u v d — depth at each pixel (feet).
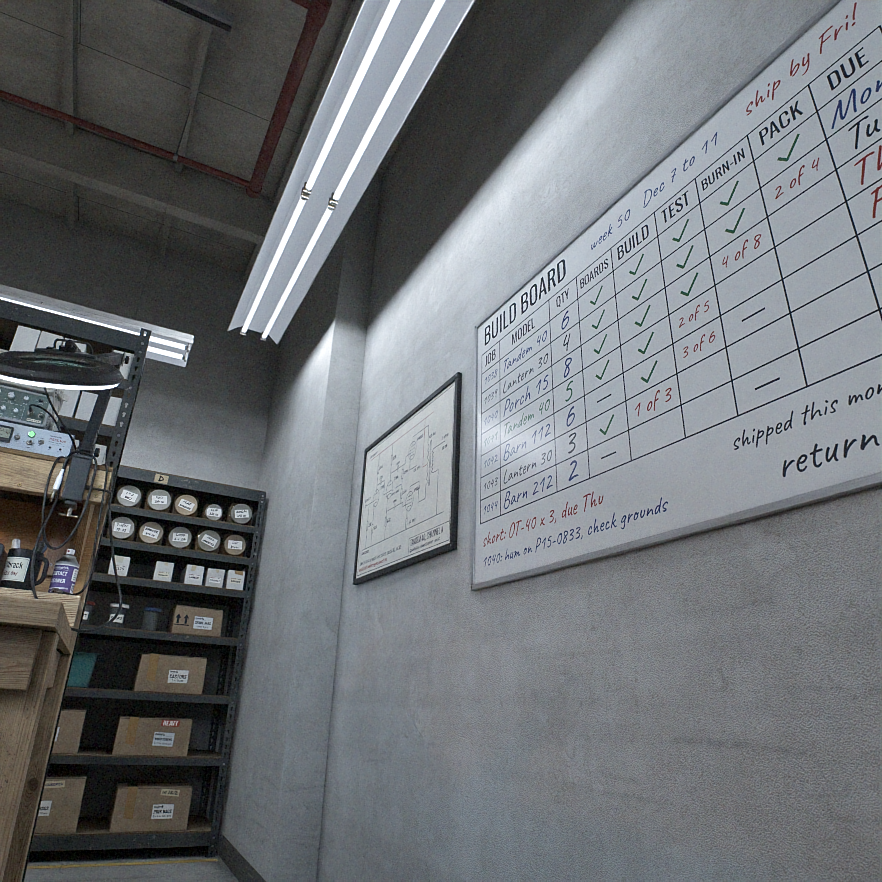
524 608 5.177
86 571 5.974
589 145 5.822
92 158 11.530
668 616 3.836
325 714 8.557
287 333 14.856
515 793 4.750
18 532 5.806
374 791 6.894
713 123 4.353
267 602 10.768
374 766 7.031
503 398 6.180
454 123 9.345
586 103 6.033
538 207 6.449
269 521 12.045
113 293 13.882
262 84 10.737
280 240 9.254
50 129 11.314
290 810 7.941
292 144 11.928
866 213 3.191
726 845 3.156
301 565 9.325
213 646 12.409
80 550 5.699
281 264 9.775
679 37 4.947
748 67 4.200
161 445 13.292
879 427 2.914
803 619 3.076
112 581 10.642
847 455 3.025
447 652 6.139
